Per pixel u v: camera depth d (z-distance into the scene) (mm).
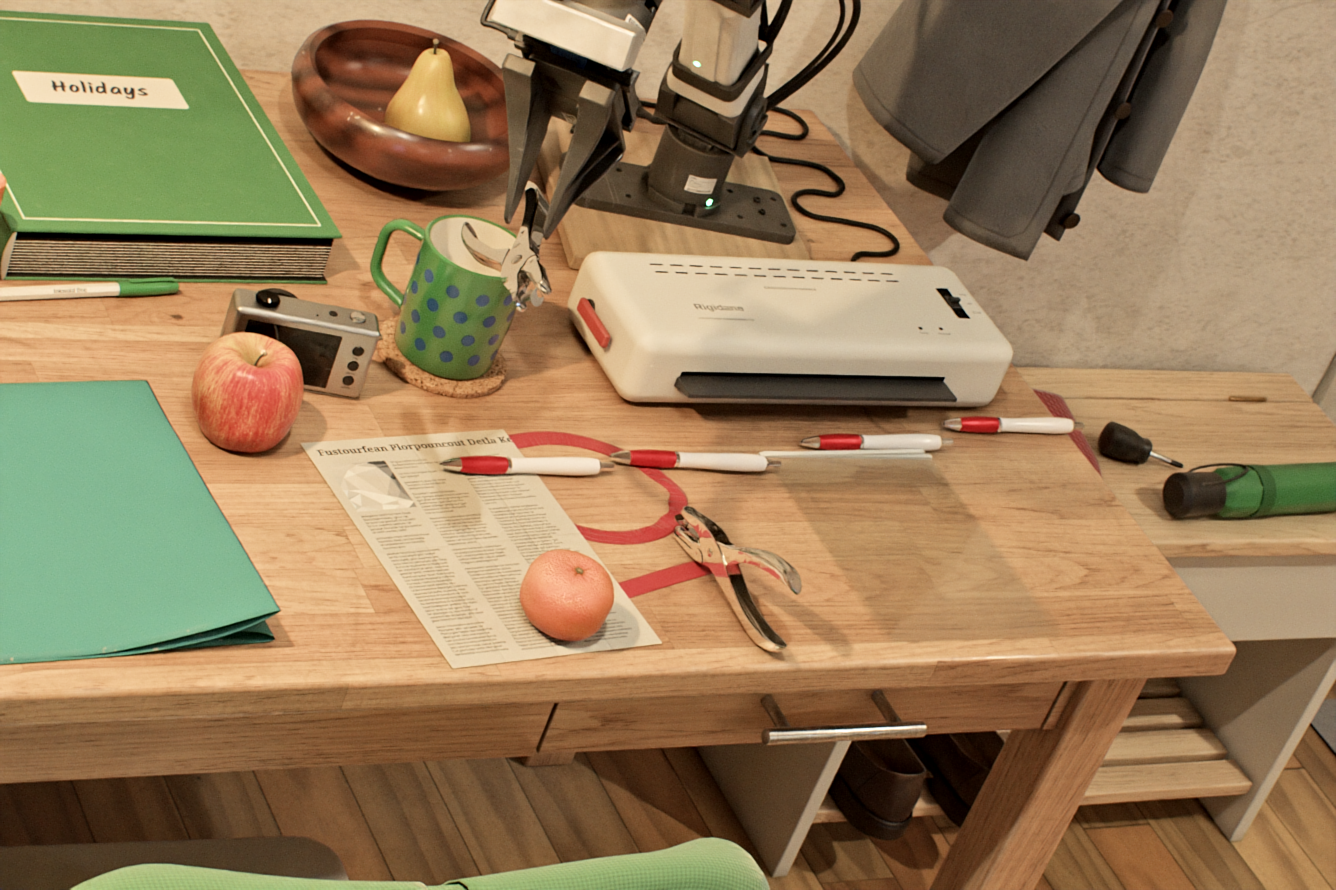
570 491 2239
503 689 2049
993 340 2488
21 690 1877
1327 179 3259
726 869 1718
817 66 2529
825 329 2413
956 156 2931
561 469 2242
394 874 2967
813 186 2746
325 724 2071
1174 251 3232
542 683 2061
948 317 2494
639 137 2681
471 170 2456
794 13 2816
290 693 1969
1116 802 3446
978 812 2498
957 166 2934
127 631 1943
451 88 2464
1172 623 2363
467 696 2039
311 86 2450
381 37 2571
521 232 2004
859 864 3210
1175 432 3216
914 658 2214
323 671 1985
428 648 2039
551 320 2419
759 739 2271
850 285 2483
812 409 2441
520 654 2065
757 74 2482
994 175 2825
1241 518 3119
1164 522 3063
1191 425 3240
